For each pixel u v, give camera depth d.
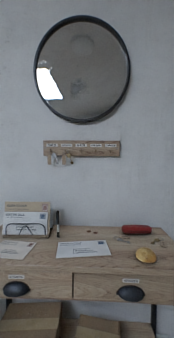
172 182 0.840
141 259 0.558
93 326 0.796
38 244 0.670
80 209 0.875
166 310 0.929
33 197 0.876
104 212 0.872
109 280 0.545
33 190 0.872
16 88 0.811
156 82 0.784
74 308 0.950
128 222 0.874
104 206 0.868
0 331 0.735
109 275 0.543
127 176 0.844
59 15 0.765
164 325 0.940
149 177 0.841
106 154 0.817
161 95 0.790
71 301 0.945
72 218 0.883
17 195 0.878
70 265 0.541
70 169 0.851
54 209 0.880
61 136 0.832
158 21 0.754
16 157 0.853
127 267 0.534
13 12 0.771
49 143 0.820
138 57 0.774
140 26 0.758
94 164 0.843
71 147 0.819
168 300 0.546
